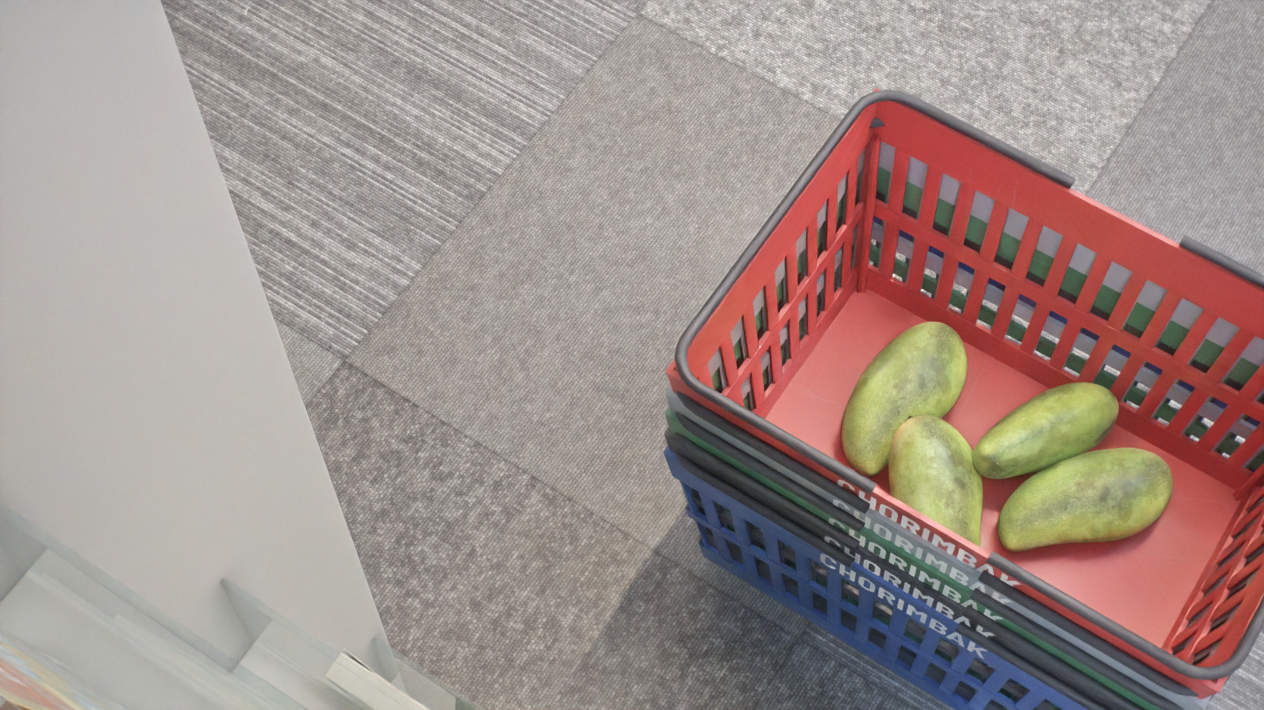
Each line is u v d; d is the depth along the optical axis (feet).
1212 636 4.141
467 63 6.054
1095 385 4.768
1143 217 5.787
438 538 5.225
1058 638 4.058
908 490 4.619
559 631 5.093
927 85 6.031
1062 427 4.654
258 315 2.888
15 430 2.444
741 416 4.081
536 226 5.745
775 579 4.960
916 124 4.548
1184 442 4.815
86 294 2.428
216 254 2.675
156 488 2.882
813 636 5.094
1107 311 4.670
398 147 5.886
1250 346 4.449
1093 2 6.211
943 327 4.865
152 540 2.961
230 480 3.103
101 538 2.807
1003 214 4.600
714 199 5.802
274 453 3.204
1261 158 5.903
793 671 5.044
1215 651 4.075
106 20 2.168
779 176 5.848
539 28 6.129
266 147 5.880
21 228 2.229
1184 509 4.804
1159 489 4.641
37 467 2.540
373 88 6.000
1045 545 4.670
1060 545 4.750
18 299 2.298
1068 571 4.715
